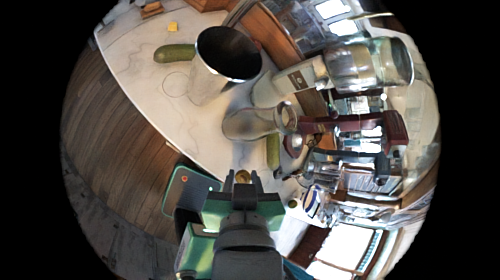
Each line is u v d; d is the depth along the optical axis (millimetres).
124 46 89
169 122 212
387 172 210
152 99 181
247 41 133
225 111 298
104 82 342
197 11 196
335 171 590
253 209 123
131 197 597
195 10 190
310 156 571
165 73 192
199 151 257
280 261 58
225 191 175
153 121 188
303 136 512
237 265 52
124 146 605
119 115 553
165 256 496
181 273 142
